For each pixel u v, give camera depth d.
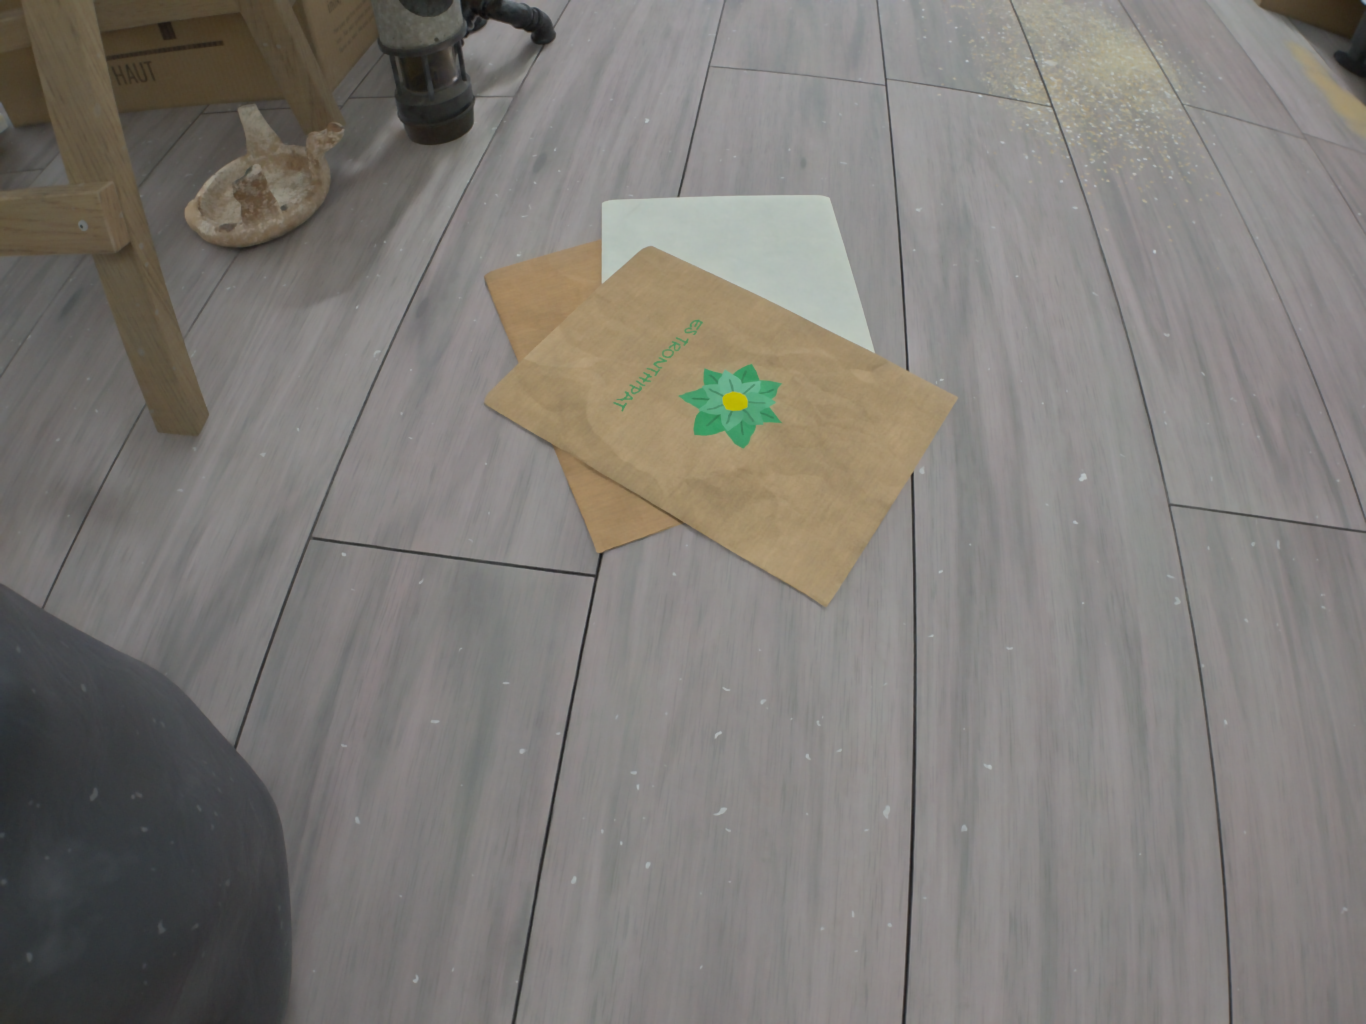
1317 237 0.771
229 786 0.333
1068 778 0.459
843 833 0.443
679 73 0.868
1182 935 0.405
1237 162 0.840
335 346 0.634
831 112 0.830
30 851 0.204
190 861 0.272
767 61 0.889
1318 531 0.557
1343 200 0.823
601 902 0.421
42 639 0.245
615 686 0.489
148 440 0.582
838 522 0.552
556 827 0.443
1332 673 0.492
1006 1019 0.386
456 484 0.564
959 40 0.948
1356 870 0.417
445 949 0.403
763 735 0.474
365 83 0.866
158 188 0.767
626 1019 0.388
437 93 0.746
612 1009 0.390
